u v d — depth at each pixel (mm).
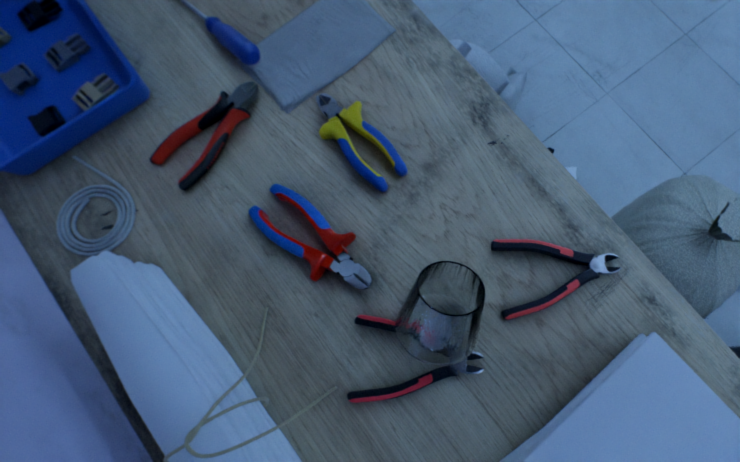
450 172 498
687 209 815
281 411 442
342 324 461
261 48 530
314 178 496
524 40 1435
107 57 525
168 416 366
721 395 445
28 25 526
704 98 1389
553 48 1429
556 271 473
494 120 511
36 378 385
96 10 544
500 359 453
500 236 481
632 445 381
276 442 422
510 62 1418
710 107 1383
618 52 1425
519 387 447
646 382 393
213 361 429
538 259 476
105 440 403
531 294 468
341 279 471
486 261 475
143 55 530
